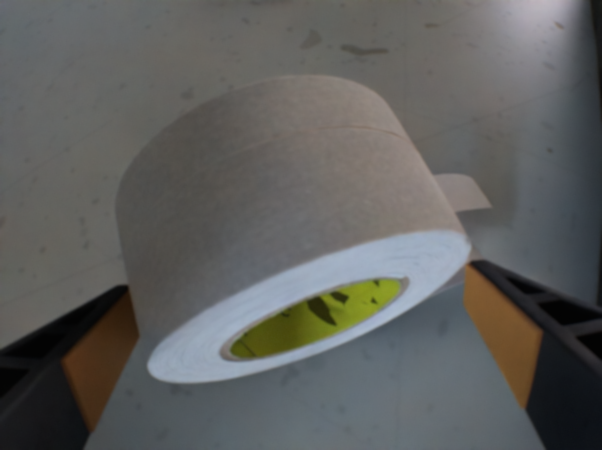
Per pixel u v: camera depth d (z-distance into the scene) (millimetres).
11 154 157
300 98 73
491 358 121
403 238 64
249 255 61
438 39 185
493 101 168
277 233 61
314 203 63
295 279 63
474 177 150
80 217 143
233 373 107
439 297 130
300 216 62
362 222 62
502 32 190
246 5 196
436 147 156
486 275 85
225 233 63
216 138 70
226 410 116
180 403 116
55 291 131
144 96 169
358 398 117
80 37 190
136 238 75
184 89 170
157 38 186
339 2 197
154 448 110
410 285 92
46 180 151
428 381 119
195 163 69
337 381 120
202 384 119
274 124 69
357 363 122
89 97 170
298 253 60
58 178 151
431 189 76
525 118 164
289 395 118
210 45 182
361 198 64
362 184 66
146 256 71
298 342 108
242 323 72
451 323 127
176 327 64
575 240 139
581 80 177
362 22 189
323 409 116
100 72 177
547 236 139
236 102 72
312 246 60
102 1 205
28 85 176
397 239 64
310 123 70
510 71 177
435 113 164
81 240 139
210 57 178
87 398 68
